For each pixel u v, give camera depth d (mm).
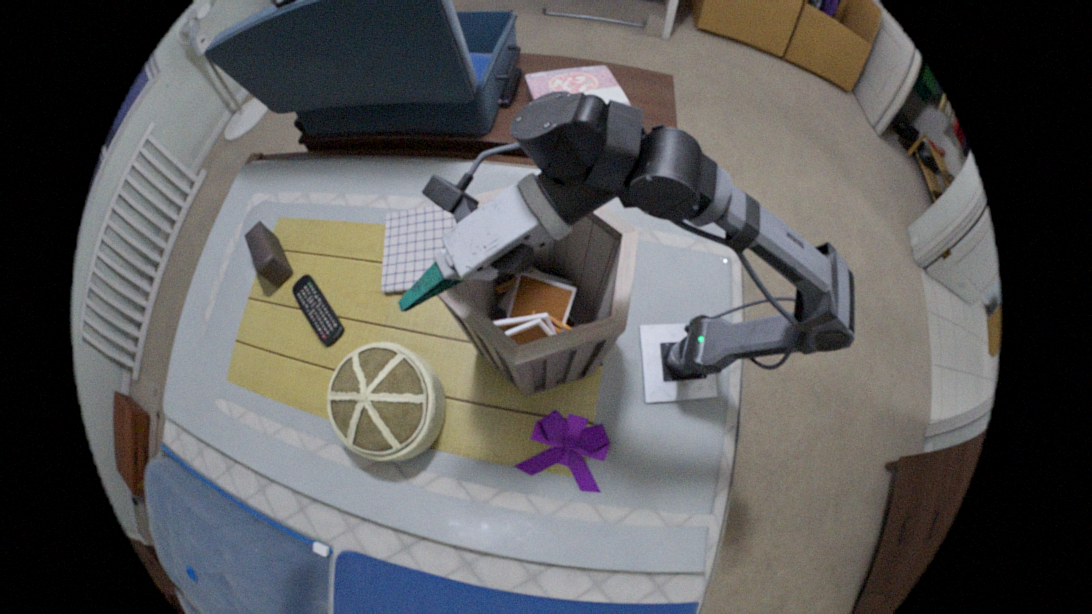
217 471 692
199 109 1486
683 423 731
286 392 755
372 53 634
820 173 1568
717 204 281
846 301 331
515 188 330
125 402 1070
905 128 1762
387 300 815
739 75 1786
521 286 686
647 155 279
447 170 920
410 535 670
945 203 1048
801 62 1796
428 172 920
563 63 1128
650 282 822
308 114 956
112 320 1061
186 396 748
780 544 1074
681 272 828
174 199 1459
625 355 776
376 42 597
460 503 692
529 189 327
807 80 1836
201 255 1487
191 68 1205
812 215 1485
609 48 1822
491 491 700
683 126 1627
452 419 740
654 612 604
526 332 661
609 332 455
